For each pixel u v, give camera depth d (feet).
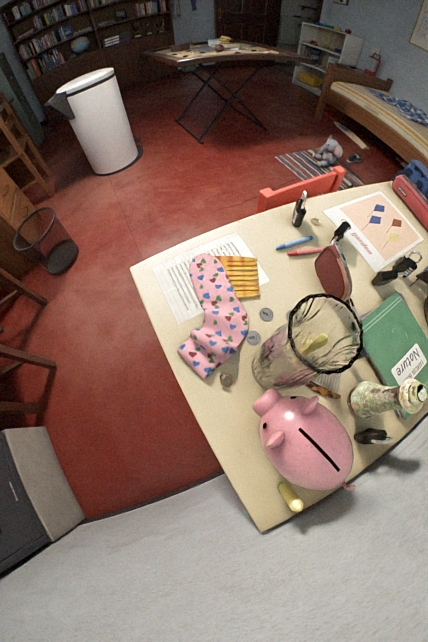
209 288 1.303
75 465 2.711
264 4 2.871
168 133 4.479
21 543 1.278
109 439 2.825
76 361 3.086
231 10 3.178
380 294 1.339
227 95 5.214
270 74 6.186
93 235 3.640
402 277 1.376
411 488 0.722
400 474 0.871
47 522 1.803
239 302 1.300
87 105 2.355
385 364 1.168
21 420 2.839
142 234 3.608
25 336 3.183
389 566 0.421
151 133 4.514
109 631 0.431
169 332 1.277
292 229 1.451
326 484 0.758
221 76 5.951
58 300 3.332
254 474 1.093
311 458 0.751
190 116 4.738
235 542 1.062
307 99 5.322
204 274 1.330
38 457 2.344
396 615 0.220
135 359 3.097
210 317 1.240
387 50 2.302
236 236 1.431
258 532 1.077
